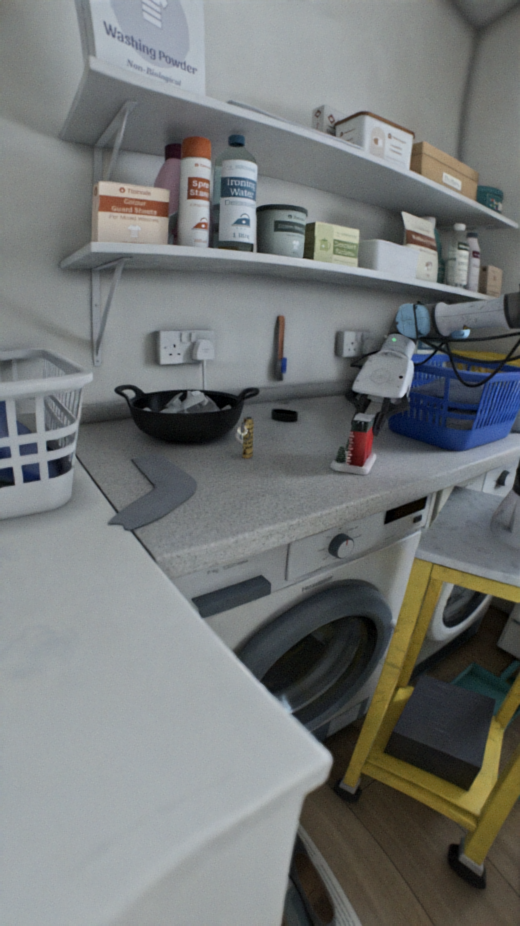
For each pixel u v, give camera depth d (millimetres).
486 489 1042
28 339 866
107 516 564
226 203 755
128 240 697
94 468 726
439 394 972
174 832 195
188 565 503
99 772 225
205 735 260
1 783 212
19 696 273
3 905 170
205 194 713
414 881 748
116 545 496
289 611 727
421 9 1113
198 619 382
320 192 1142
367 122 832
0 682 282
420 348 1295
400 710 959
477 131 1332
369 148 862
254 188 765
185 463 767
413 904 720
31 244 797
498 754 827
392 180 978
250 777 230
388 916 705
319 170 956
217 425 849
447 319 680
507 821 847
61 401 665
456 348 1661
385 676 712
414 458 840
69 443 607
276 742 257
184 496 629
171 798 213
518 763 603
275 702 293
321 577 764
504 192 1316
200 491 656
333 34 984
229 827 203
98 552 478
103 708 274
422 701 880
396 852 789
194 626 372
